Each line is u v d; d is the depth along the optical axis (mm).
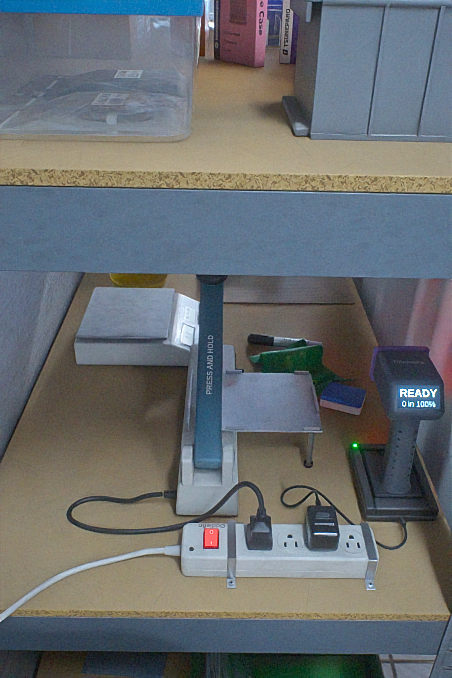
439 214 430
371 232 437
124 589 693
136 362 1052
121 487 825
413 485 802
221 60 854
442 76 468
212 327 834
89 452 882
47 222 433
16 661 969
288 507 801
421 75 468
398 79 469
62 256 447
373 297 1309
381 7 443
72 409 964
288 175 416
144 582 701
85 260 448
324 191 423
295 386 906
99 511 789
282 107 595
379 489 795
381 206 427
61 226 434
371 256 447
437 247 443
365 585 704
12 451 880
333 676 1059
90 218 431
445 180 417
